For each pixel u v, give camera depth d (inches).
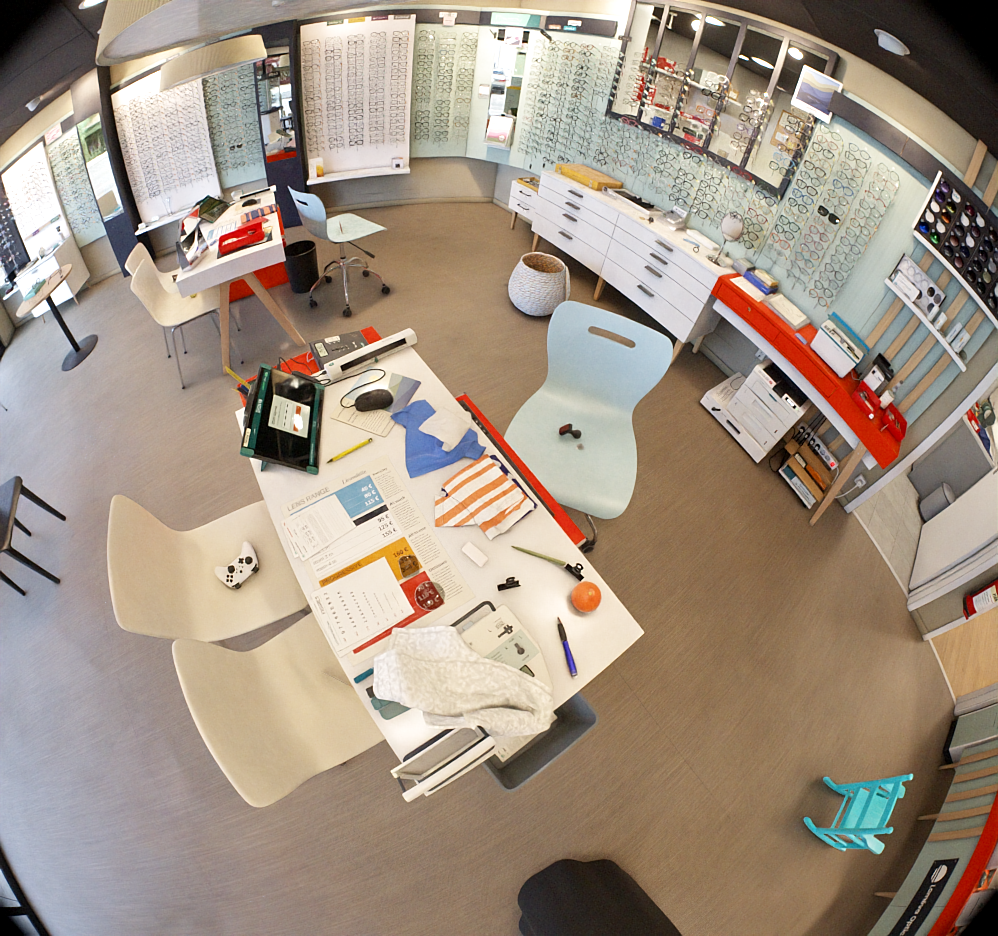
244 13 9.19
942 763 39.43
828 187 48.28
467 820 43.74
